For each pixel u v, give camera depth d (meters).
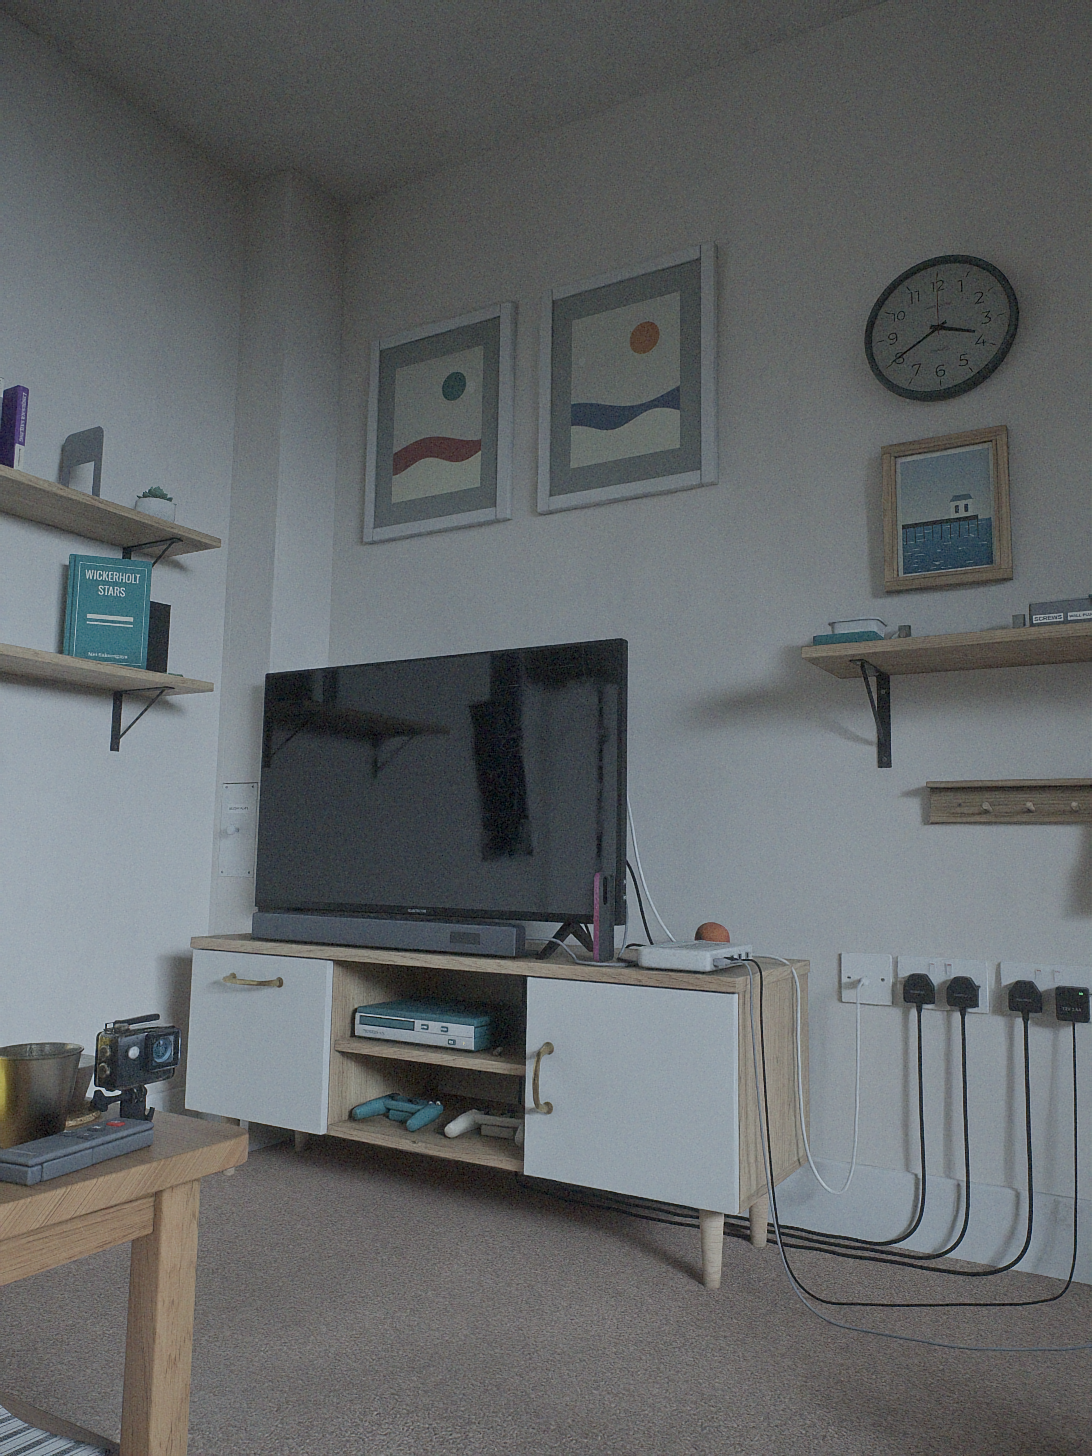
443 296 2.639
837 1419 1.281
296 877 2.327
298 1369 1.383
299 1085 2.060
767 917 2.053
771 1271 1.738
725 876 2.105
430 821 2.160
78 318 2.309
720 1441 1.229
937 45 2.069
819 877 2.011
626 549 2.298
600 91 2.395
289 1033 2.087
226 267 2.684
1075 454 1.864
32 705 2.174
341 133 2.549
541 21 2.197
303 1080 2.057
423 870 2.156
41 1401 1.293
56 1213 0.761
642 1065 1.705
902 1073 1.898
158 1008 2.404
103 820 2.304
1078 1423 1.281
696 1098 1.654
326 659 2.696
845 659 1.832
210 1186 2.131
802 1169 1.954
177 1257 0.897
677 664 2.208
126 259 2.424
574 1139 1.752
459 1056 1.918
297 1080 2.064
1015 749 1.861
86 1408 1.279
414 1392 1.329
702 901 2.124
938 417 1.991
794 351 2.151
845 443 2.077
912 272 2.007
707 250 2.249
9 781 2.124
